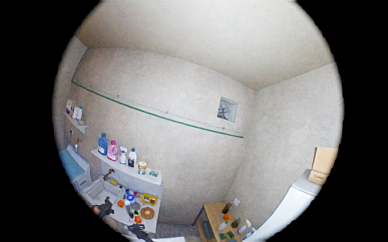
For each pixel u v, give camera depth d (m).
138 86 0.813
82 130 0.488
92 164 0.504
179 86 0.918
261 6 0.173
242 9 0.250
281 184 0.363
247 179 0.766
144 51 0.854
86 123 0.564
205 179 0.874
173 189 0.772
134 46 0.762
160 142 0.816
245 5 0.216
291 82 0.564
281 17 0.162
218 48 0.663
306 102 0.385
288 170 0.377
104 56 0.689
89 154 0.516
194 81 0.962
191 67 0.972
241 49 0.583
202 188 0.851
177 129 0.870
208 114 0.961
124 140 0.718
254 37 0.416
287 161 0.429
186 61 0.966
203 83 0.984
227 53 0.690
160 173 0.736
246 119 1.079
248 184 0.709
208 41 0.612
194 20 0.426
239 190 0.773
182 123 0.847
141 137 0.773
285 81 0.645
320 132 0.208
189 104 0.924
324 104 0.197
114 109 0.719
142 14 0.343
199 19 0.411
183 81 0.934
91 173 0.454
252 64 0.699
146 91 0.831
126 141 0.724
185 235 0.422
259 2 0.155
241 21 0.338
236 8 0.259
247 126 1.074
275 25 0.239
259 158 0.759
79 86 0.529
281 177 0.404
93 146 0.567
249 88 1.150
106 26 0.323
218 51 0.701
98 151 0.488
